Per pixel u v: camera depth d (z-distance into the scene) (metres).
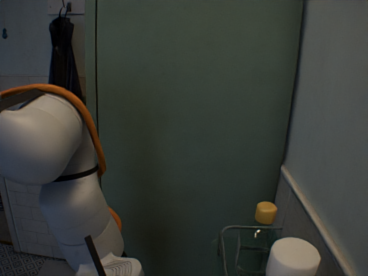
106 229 0.307
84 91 1.491
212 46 0.422
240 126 0.458
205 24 0.412
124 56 0.430
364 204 0.244
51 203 0.268
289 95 0.440
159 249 0.537
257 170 0.480
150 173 0.487
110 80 0.442
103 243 0.303
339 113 0.306
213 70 0.432
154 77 0.438
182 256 0.540
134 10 0.409
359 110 0.265
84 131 0.284
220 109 0.450
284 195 0.452
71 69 1.336
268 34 0.413
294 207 0.403
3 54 1.446
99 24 0.416
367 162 0.246
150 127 0.463
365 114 0.254
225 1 0.401
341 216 0.283
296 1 0.397
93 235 0.292
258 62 0.426
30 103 0.240
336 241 0.287
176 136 0.466
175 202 0.503
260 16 0.406
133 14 0.411
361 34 0.261
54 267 1.734
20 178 0.223
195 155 0.475
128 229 0.525
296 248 0.233
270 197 0.495
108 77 0.440
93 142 0.288
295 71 0.428
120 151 0.477
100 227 0.298
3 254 1.804
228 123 0.457
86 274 0.289
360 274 0.234
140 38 0.421
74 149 0.261
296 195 0.395
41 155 0.217
